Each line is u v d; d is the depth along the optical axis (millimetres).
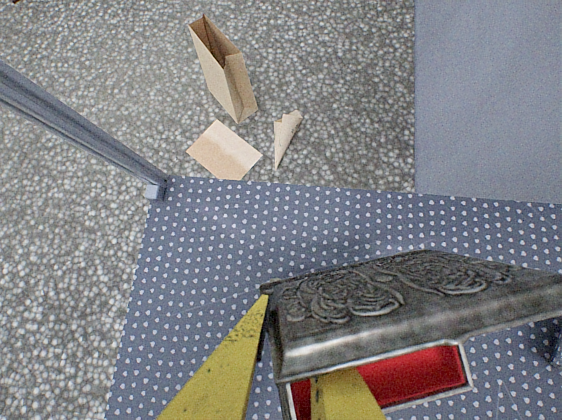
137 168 293
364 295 107
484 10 790
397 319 86
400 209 336
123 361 312
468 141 806
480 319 86
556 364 259
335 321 89
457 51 919
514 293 90
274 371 82
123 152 272
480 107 765
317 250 329
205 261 334
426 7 1224
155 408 299
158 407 299
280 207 345
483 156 731
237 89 1124
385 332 85
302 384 184
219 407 70
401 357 192
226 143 1264
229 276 328
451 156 892
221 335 313
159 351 312
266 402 294
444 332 84
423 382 173
